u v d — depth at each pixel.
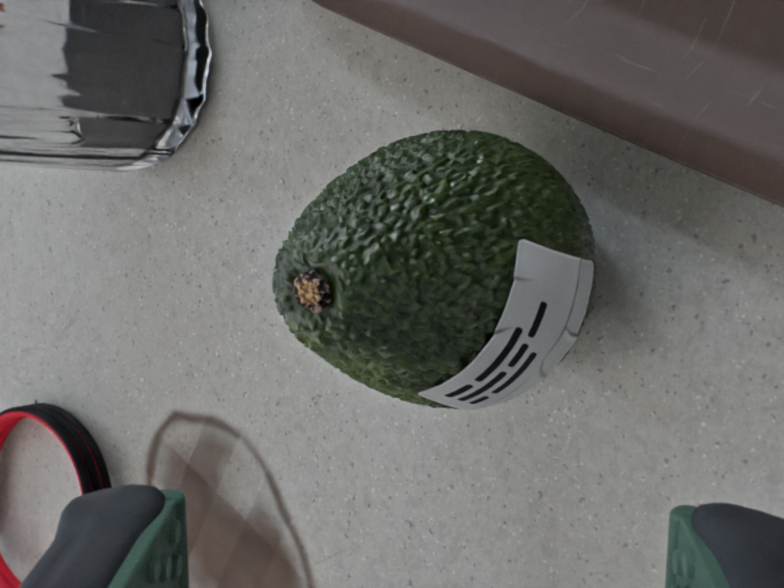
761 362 0.285
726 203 0.287
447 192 0.257
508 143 0.279
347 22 0.356
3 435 0.478
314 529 0.381
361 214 0.249
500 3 0.310
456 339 0.257
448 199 0.257
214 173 0.397
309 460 0.380
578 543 0.320
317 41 0.364
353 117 0.358
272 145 0.380
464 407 0.281
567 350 0.280
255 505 0.397
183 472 0.417
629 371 0.306
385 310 0.245
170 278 0.415
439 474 0.347
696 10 0.285
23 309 0.470
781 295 0.281
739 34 0.279
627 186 0.303
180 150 0.407
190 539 0.417
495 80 0.302
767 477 0.286
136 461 0.434
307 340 0.255
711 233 0.290
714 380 0.292
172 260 0.414
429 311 0.250
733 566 0.119
